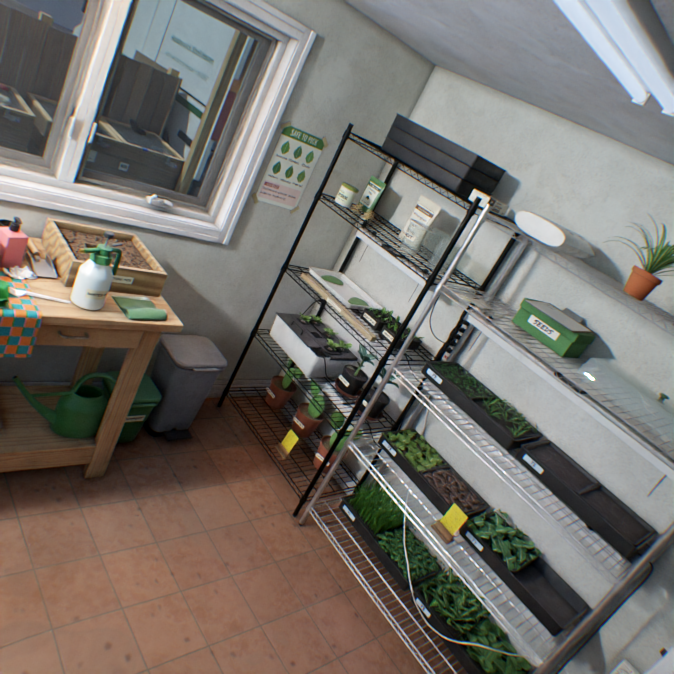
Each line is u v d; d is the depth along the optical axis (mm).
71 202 2292
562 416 2445
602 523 2005
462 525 2547
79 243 2222
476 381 2669
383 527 2776
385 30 2722
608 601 1821
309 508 2817
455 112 2932
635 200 2289
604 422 2106
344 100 2818
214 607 2227
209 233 2780
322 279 3054
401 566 2620
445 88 2985
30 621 1852
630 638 2192
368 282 3274
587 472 2308
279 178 2851
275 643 2210
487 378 2705
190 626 2106
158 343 3004
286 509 2921
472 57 2253
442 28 2002
